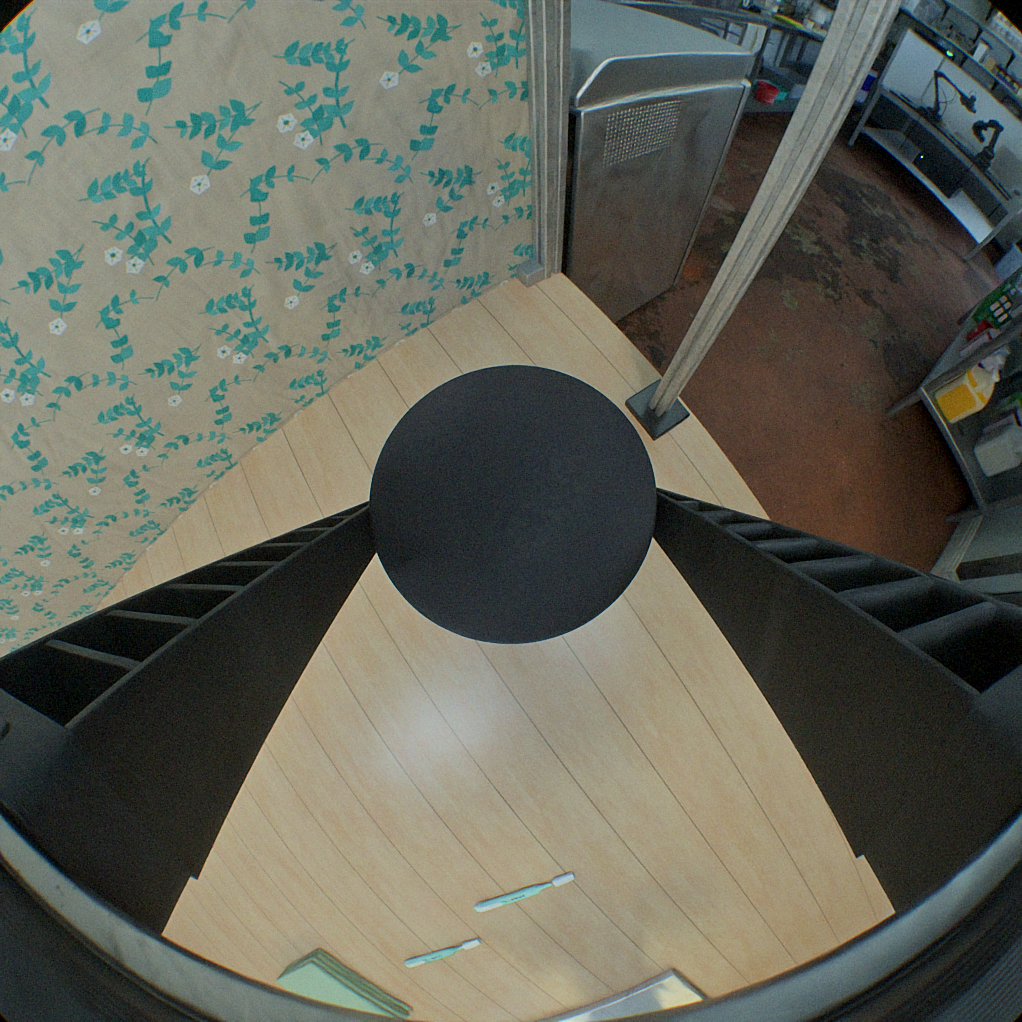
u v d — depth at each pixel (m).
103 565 0.431
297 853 0.401
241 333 0.340
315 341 0.421
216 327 0.312
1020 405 0.747
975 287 1.334
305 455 0.498
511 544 0.113
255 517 0.488
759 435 1.236
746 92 0.513
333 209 0.286
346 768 0.424
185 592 0.061
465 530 0.115
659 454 0.469
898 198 1.494
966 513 0.990
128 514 0.408
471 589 0.112
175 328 0.277
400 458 0.123
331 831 0.408
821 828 0.362
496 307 0.520
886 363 1.259
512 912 0.376
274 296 0.331
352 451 0.494
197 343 0.310
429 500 0.118
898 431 1.203
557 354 0.500
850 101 0.078
